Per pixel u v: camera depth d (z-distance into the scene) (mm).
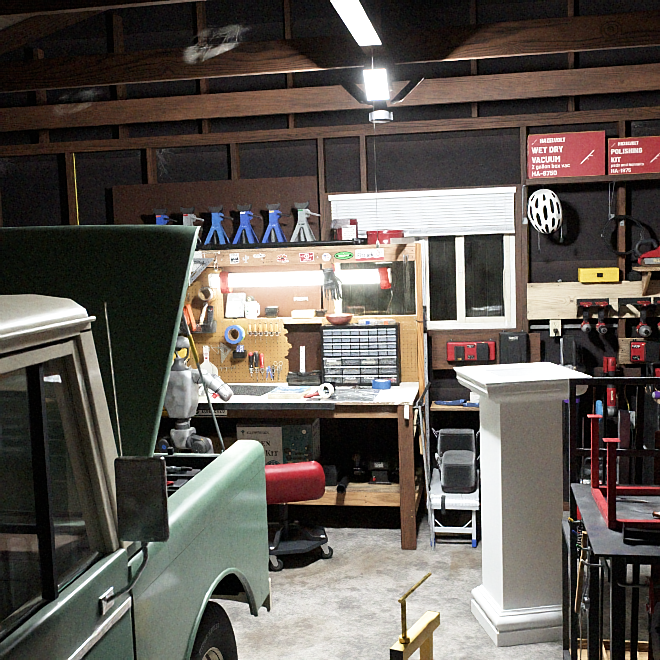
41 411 1717
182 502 2538
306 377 5714
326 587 4646
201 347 5989
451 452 5539
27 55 6214
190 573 2477
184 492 2639
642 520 2760
